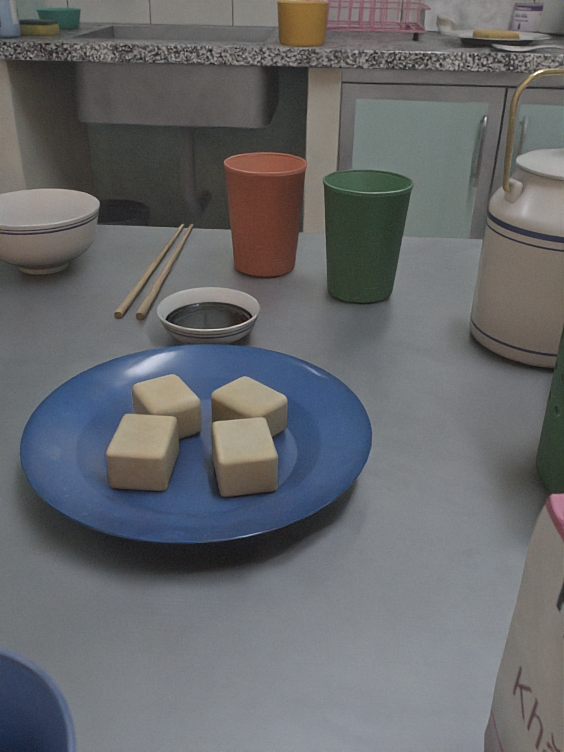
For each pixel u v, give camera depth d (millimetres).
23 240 628
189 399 433
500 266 520
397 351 556
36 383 507
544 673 215
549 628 211
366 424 426
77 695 294
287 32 1702
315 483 388
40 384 506
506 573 356
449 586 348
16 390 498
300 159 667
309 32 1692
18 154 1876
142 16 2193
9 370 522
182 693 295
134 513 368
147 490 399
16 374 517
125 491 398
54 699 183
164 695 295
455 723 286
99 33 2004
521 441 454
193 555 364
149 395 436
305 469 408
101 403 457
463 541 375
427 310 622
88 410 449
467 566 360
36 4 2212
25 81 1885
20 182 1913
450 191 1844
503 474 425
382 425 467
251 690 297
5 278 669
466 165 1809
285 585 347
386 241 600
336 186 631
